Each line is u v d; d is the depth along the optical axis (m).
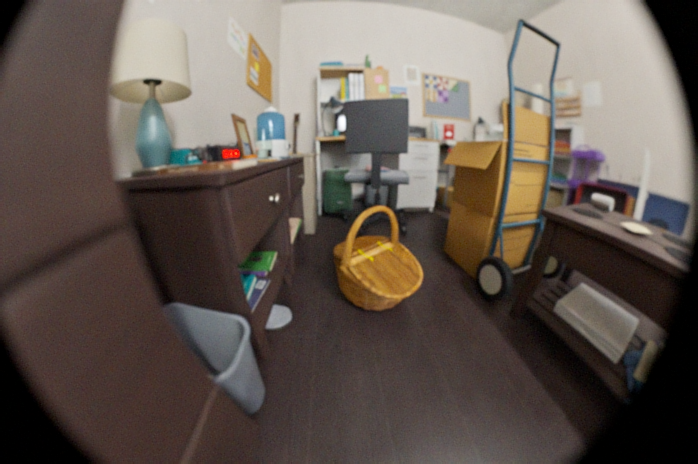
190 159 0.470
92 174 0.064
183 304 0.322
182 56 0.312
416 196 1.683
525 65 1.575
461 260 0.828
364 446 0.197
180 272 0.314
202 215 0.283
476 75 1.951
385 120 0.972
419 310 0.602
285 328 0.550
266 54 1.488
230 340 0.327
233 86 0.989
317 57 1.945
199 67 0.650
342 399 0.317
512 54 0.437
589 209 0.324
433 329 0.505
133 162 0.394
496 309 0.515
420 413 0.254
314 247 1.142
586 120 0.931
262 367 0.397
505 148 0.565
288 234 0.794
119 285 0.076
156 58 0.249
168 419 0.062
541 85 1.370
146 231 0.292
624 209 0.452
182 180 0.262
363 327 0.554
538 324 0.376
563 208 0.369
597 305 0.219
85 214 0.058
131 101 0.324
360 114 1.002
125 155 0.363
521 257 0.693
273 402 0.299
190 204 0.278
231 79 0.953
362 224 1.204
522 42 1.481
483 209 0.689
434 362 0.386
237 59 0.984
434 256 0.962
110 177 0.078
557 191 1.401
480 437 0.148
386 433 0.222
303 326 0.563
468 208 0.794
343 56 1.943
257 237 0.394
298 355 0.449
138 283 0.092
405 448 0.179
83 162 0.057
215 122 0.846
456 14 1.676
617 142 0.610
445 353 0.407
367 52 1.928
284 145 0.970
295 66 1.969
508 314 0.473
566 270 0.429
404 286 0.565
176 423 0.067
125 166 0.365
